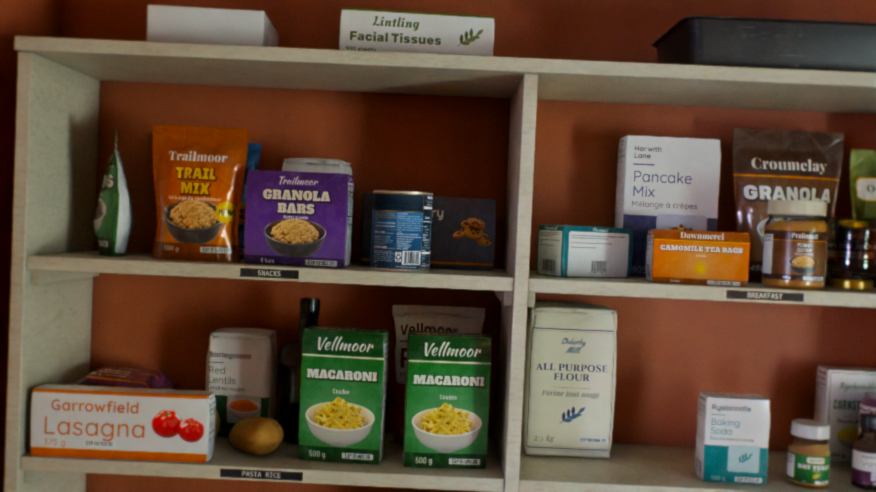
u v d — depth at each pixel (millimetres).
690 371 1476
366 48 1285
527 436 1369
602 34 1464
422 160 1472
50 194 1305
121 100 1474
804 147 1404
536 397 1365
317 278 1235
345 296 1478
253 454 1292
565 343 1362
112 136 1475
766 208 1382
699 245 1252
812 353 1474
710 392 1304
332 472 1241
